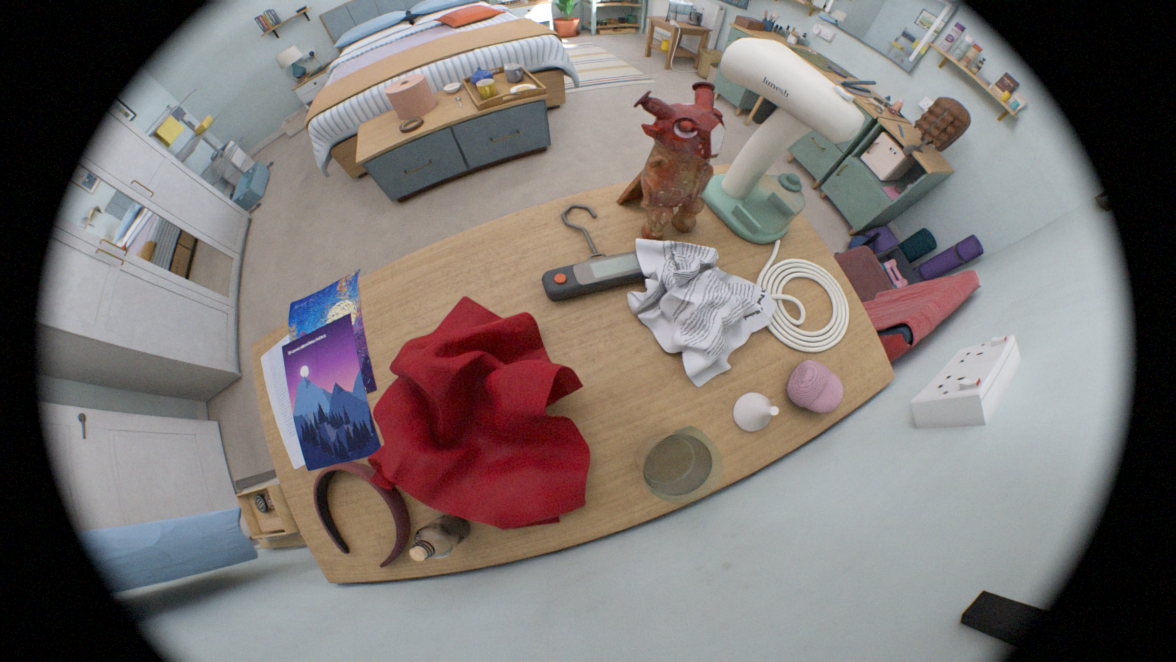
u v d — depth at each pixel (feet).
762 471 1.156
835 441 1.035
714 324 1.058
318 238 4.849
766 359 1.206
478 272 1.295
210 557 0.683
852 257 3.906
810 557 0.481
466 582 0.964
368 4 3.158
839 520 0.551
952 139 1.727
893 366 1.465
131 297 1.672
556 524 1.077
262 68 3.250
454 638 0.545
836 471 0.803
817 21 2.473
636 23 6.525
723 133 0.701
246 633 0.364
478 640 0.530
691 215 1.189
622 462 1.129
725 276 1.238
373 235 4.792
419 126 3.551
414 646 0.496
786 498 0.824
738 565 0.594
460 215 4.817
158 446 2.225
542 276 1.203
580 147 5.148
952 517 0.288
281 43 2.865
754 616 0.382
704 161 0.864
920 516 0.363
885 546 0.362
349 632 0.544
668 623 0.465
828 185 4.475
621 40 6.639
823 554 0.464
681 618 0.468
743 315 1.194
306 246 4.822
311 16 2.585
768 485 0.992
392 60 3.493
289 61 3.411
